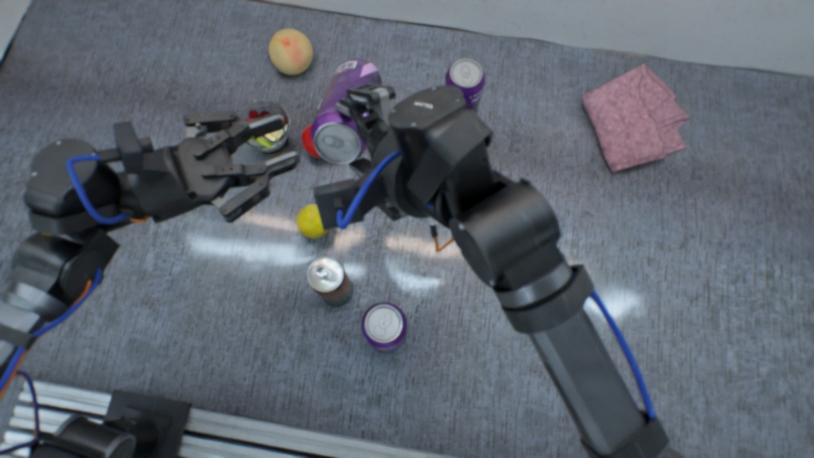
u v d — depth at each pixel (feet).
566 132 3.226
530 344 2.858
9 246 3.036
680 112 3.204
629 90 3.182
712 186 3.117
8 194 3.129
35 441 2.084
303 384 2.804
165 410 2.657
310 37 3.436
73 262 1.613
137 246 3.032
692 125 3.234
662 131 3.127
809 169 3.144
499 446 2.710
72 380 2.818
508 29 3.359
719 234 3.031
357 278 2.969
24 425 2.661
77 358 2.851
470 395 2.783
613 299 2.926
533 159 3.175
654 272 2.969
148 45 3.424
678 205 3.084
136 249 3.026
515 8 3.173
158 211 1.773
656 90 3.205
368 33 3.442
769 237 3.024
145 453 2.517
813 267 2.972
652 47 3.310
